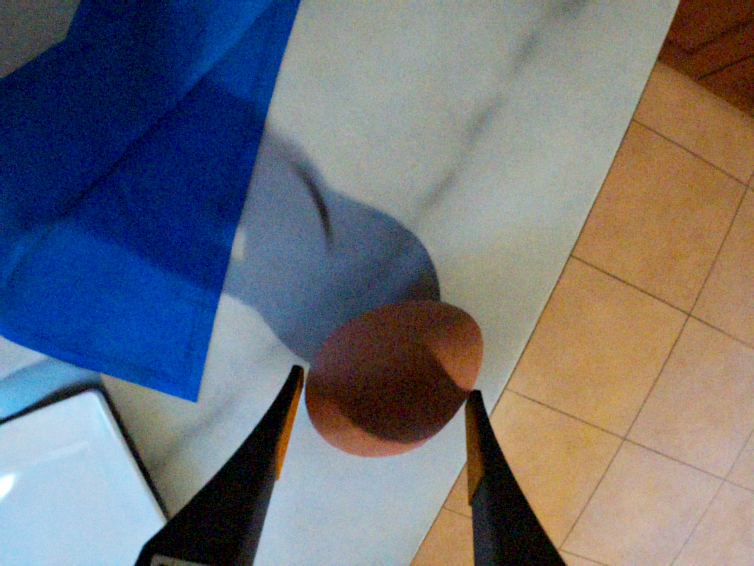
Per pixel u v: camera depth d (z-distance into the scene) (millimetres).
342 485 239
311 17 208
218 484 140
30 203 205
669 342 1148
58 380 232
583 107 213
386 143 216
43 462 231
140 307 225
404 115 214
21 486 233
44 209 207
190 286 224
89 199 219
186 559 117
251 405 233
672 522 1218
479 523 154
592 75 211
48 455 229
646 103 1070
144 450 237
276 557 245
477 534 154
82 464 231
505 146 216
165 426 235
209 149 215
